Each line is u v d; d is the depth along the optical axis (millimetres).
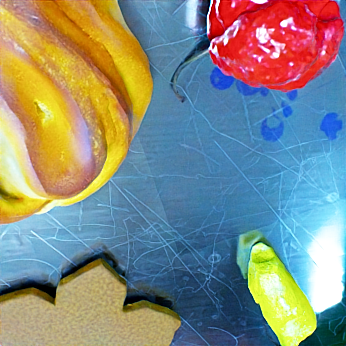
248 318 253
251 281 230
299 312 229
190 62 186
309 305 237
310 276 248
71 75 143
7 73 139
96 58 147
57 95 148
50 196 159
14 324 217
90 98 150
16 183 163
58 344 226
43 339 224
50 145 153
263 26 148
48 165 154
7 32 130
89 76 146
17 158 151
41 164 153
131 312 226
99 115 154
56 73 140
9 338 220
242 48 153
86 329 225
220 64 171
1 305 212
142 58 166
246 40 151
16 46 133
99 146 157
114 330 229
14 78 140
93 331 227
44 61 137
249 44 151
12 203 166
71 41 139
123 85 161
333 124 212
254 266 226
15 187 165
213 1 168
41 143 151
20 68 139
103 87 150
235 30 156
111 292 219
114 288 218
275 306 221
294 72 155
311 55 155
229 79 195
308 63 155
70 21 140
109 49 152
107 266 215
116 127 162
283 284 221
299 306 228
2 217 161
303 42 150
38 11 131
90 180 163
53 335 224
